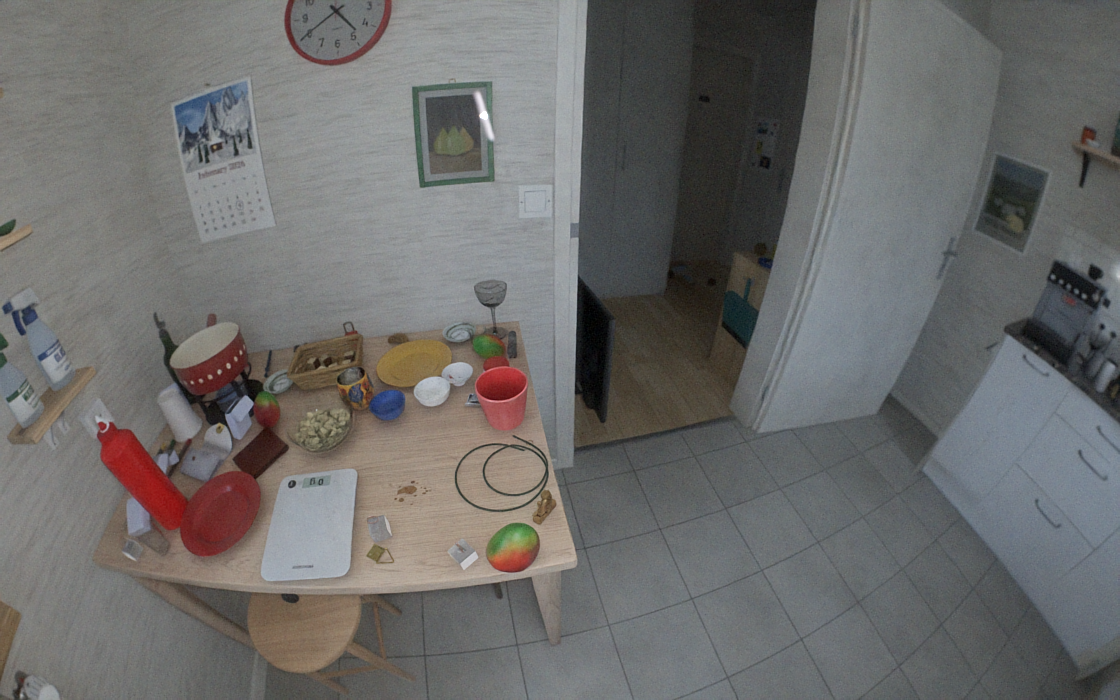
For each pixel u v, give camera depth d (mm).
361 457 643
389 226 871
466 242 957
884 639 837
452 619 977
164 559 350
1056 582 611
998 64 761
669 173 2440
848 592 1022
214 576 369
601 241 2598
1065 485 681
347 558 453
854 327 1441
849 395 1697
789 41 2229
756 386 1674
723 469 1563
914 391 1830
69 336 325
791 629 944
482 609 1021
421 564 484
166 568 340
